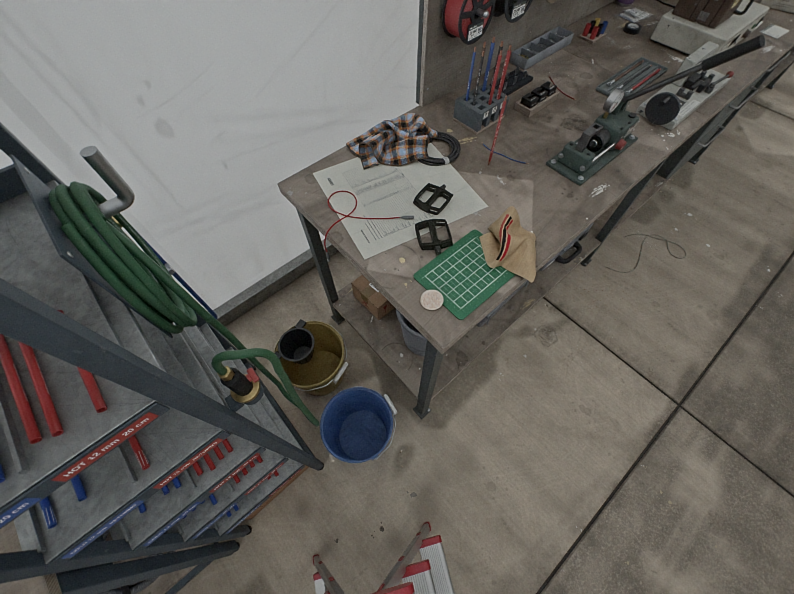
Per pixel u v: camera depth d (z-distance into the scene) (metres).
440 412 1.644
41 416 0.497
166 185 1.263
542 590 1.329
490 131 1.230
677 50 1.473
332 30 1.297
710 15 1.349
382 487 1.495
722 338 1.807
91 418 0.495
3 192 0.693
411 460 1.545
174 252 1.457
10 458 0.471
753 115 2.694
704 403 1.649
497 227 0.923
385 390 1.697
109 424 0.491
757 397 1.660
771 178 2.363
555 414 1.633
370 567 1.362
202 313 0.660
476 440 1.582
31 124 0.932
